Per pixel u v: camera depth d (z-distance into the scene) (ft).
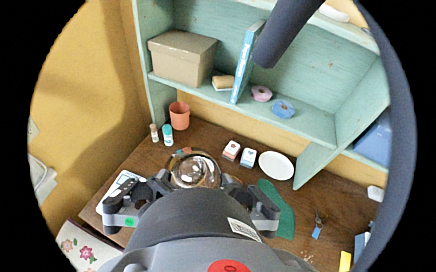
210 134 2.528
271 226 0.430
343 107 1.634
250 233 0.220
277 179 2.214
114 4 1.830
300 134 1.537
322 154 1.721
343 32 0.857
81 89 1.959
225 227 0.208
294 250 1.686
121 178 1.765
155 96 2.041
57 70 1.553
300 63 1.579
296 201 2.053
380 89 1.108
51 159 1.862
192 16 1.637
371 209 2.110
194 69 1.538
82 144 2.291
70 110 1.919
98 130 2.496
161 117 2.374
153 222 0.228
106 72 2.222
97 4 1.610
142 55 1.566
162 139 2.336
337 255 1.686
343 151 1.473
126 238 1.526
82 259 1.722
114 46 2.156
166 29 1.700
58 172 2.024
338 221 1.950
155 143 2.277
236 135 2.596
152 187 0.508
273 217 0.427
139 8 1.260
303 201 2.066
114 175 1.903
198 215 0.224
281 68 1.687
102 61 2.084
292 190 2.143
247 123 2.544
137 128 3.453
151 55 1.670
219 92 1.706
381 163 1.415
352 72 1.434
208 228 0.198
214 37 1.718
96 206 1.652
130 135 3.321
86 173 2.549
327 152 1.629
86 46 1.773
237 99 1.626
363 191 2.287
